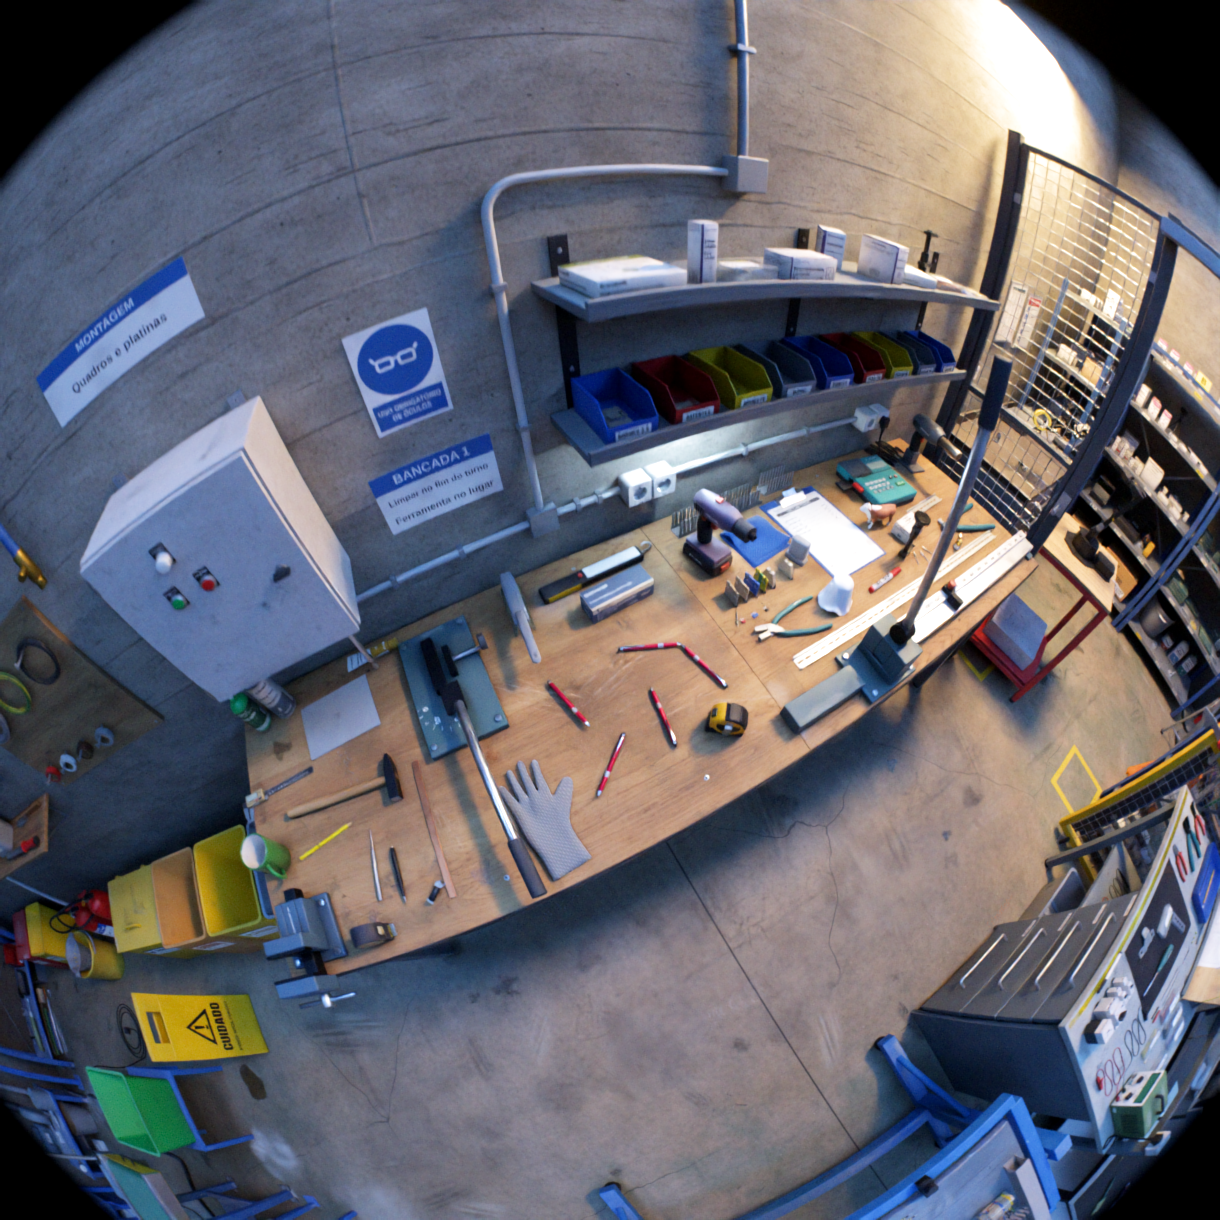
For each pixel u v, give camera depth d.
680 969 1.399
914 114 0.464
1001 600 1.100
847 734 1.843
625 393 0.897
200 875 1.126
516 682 1.044
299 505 0.677
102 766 0.857
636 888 1.577
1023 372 1.629
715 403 0.854
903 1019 1.159
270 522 0.570
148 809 1.094
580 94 0.401
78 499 0.458
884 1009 1.201
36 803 0.677
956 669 1.964
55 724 0.648
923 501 1.320
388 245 0.513
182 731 0.984
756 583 1.105
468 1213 0.770
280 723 1.007
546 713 1.000
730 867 1.594
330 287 0.520
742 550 1.218
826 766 1.777
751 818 1.691
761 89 0.432
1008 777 1.631
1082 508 2.263
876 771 1.741
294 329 0.539
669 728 0.953
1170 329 0.844
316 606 0.725
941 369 1.056
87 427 0.397
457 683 0.990
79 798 0.851
